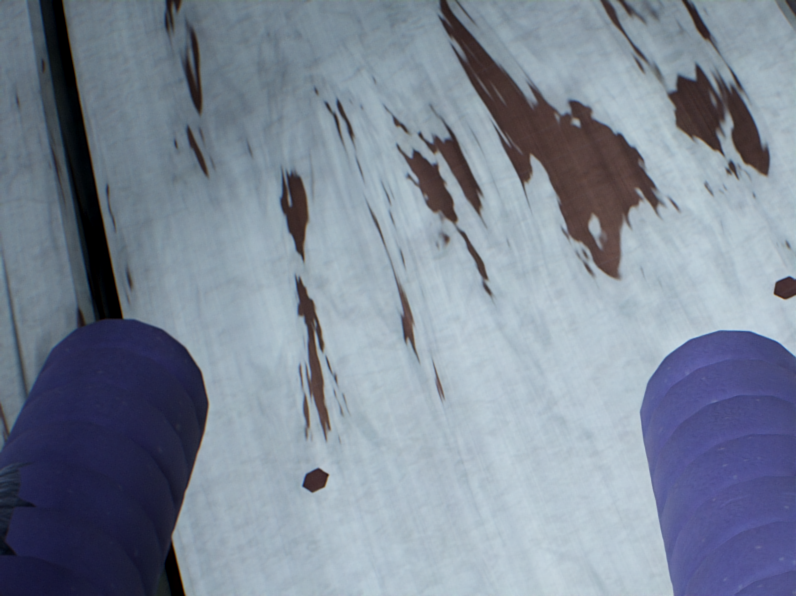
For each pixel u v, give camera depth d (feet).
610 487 1.337
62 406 0.439
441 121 1.573
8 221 1.650
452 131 1.563
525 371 1.410
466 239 1.494
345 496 1.389
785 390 0.472
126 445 0.433
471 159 1.540
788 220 1.427
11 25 1.814
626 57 1.561
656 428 0.479
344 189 1.558
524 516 1.342
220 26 1.719
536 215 1.490
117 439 0.432
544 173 1.512
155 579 0.423
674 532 0.442
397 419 1.415
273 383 1.464
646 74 1.545
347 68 1.640
